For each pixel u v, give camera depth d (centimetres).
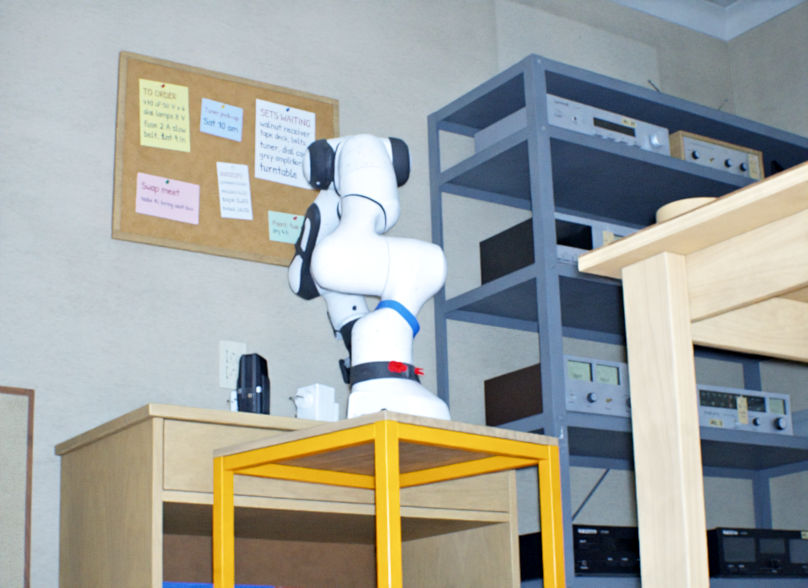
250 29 357.8
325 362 345.8
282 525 295.9
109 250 320.9
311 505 274.1
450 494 292.5
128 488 266.0
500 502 299.1
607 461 385.8
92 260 317.9
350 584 331.2
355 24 377.3
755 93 451.1
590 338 393.4
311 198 354.0
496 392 349.1
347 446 230.1
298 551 325.8
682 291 183.3
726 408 362.9
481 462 259.9
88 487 283.8
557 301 328.5
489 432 238.3
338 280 255.4
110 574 268.7
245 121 348.7
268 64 358.3
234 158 344.3
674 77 444.9
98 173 324.0
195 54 346.8
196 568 310.5
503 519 299.0
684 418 177.8
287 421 273.8
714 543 346.6
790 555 362.5
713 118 377.3
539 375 336.2
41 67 322.2
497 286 344.5
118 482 270.6
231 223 339.3
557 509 246.4
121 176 325.1
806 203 166.6
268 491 269.2
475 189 383.3
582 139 346.8
